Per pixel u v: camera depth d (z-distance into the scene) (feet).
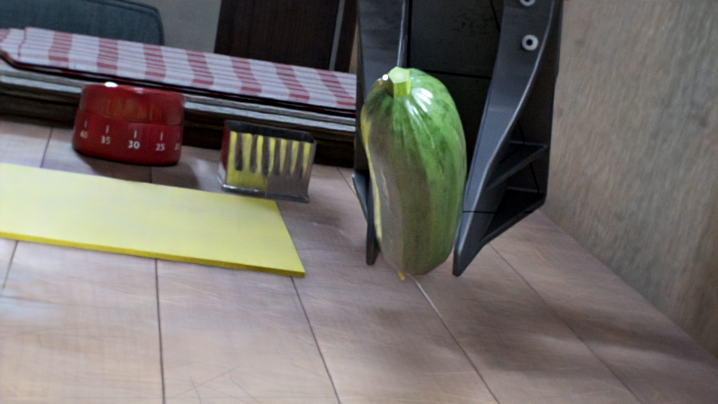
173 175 3.739
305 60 8.053
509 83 2.519
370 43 2.558
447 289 3.026
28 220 2.992
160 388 2.171
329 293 2.848
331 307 2.752
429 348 2.590
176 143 3.846
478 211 2.497
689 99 3.147
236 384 2.241
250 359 2.371
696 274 2.985
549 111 2.602
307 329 2.587
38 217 3.030
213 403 2.143
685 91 3.175
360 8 2.560
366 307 2.791
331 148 4.249
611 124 3.602
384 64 2.552
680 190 3.126
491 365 2.548
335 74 4.884
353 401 2.249
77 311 2.478
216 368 2.300
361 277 3.011
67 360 2.227
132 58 4.517
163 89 4.213
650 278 3.221
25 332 2.326
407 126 2.092
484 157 2.491
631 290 3.280
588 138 3.755
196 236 3.084
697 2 3.178
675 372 2.686
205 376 2.255
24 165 3.572
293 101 4.224
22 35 4.679
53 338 2.319
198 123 4.200
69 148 3.874
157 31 6.989
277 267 2.935
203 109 4.151
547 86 2.587
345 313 2.727
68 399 2.066
